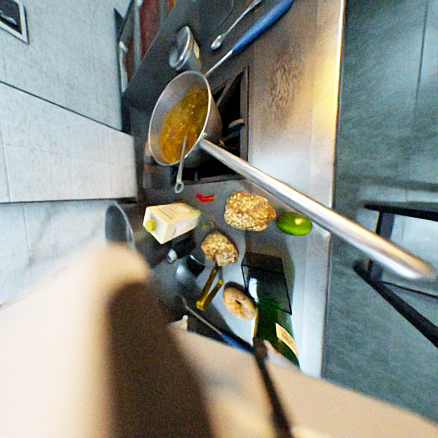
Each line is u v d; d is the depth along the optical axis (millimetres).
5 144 323
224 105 320
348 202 618
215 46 325
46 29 473
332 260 670
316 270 227
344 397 57
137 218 415
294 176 238
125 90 500
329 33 197
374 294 584
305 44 216
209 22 311
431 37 458
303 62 219
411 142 498
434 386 501
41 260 472
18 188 341
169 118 354
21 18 419
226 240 333
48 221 486
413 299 519
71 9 531
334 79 196
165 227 262
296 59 225
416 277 79
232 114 845
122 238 661
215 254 339
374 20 534
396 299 424
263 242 284
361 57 563
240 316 311
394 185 530
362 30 556
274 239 269
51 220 493
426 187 483
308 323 240
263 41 257
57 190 405
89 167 476
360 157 584
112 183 548
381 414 52
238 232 324
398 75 506
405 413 53
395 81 511
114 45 680
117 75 696
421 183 490
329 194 209
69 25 527
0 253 399
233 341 343
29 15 439
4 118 321
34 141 363
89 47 586
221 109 325
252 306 296
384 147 539
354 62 576
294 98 230
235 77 275
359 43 564
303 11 214
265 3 250
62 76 512
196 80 242
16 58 418
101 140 509
